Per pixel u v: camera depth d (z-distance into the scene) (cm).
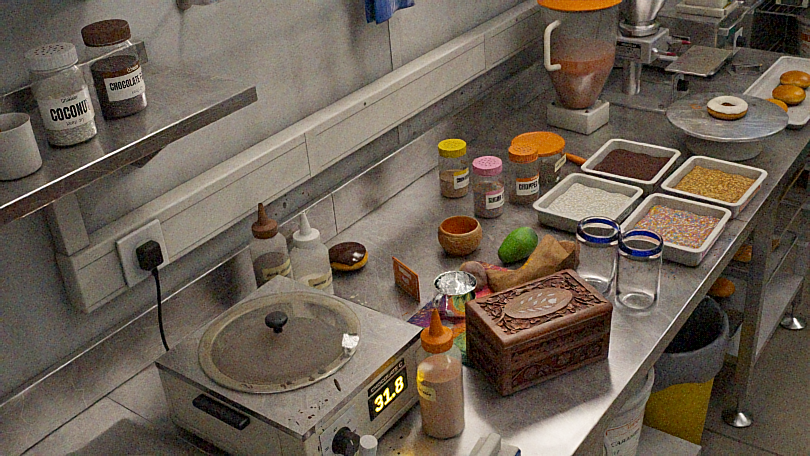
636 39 226.5
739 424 254.0
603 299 141.7
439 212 192.7
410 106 192.9
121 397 146.6
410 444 132.1
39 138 115.0
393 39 189.5
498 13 221.7
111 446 133.2
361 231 188.2
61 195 104.5
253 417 121.8
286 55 165.0
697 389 228.9
